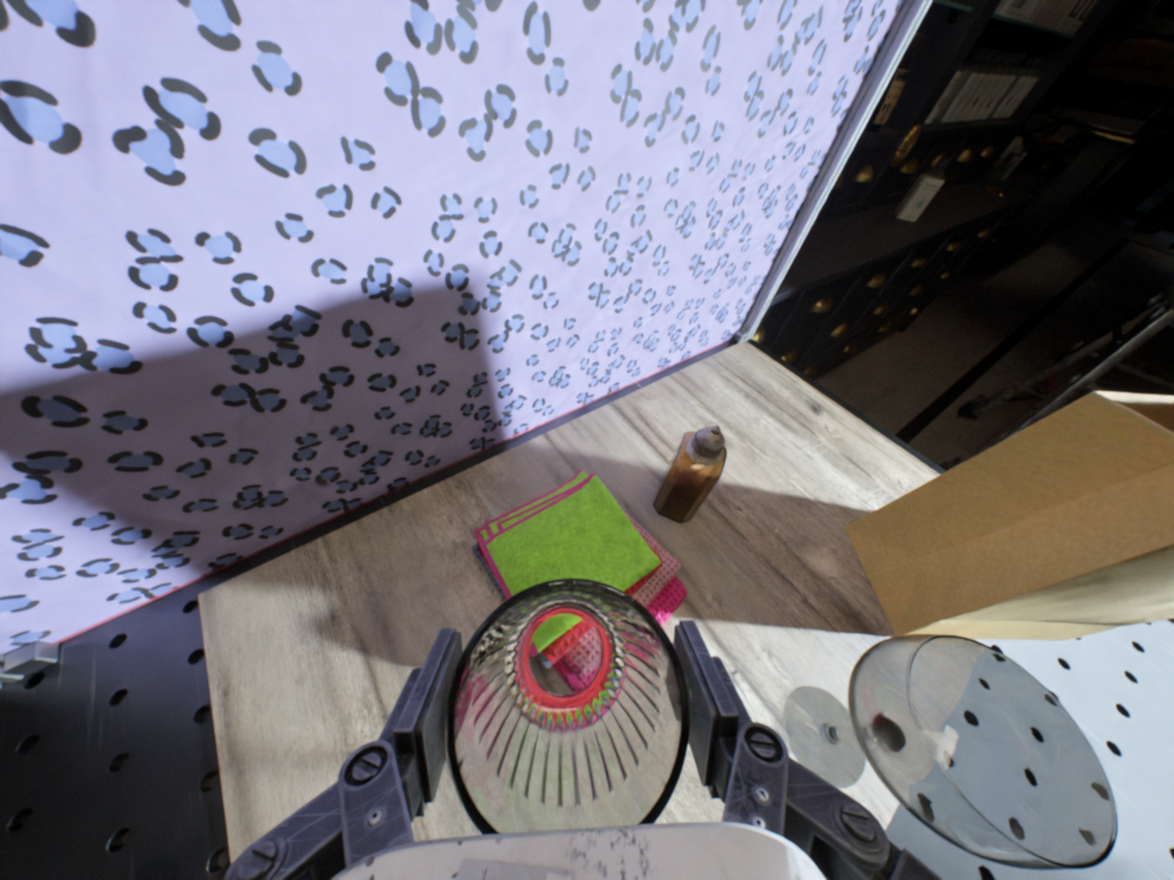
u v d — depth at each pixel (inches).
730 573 16.99
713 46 12.37
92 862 10.09
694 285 21.13
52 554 10.95
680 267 19.27
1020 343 97.02
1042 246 148.54
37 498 9.83
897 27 16.51
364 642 13.81
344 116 8.40
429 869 2.68
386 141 9.11
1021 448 12.29
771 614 16.02
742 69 13.60
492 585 15.56
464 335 14.25
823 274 39.22
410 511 17.24
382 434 15.14
